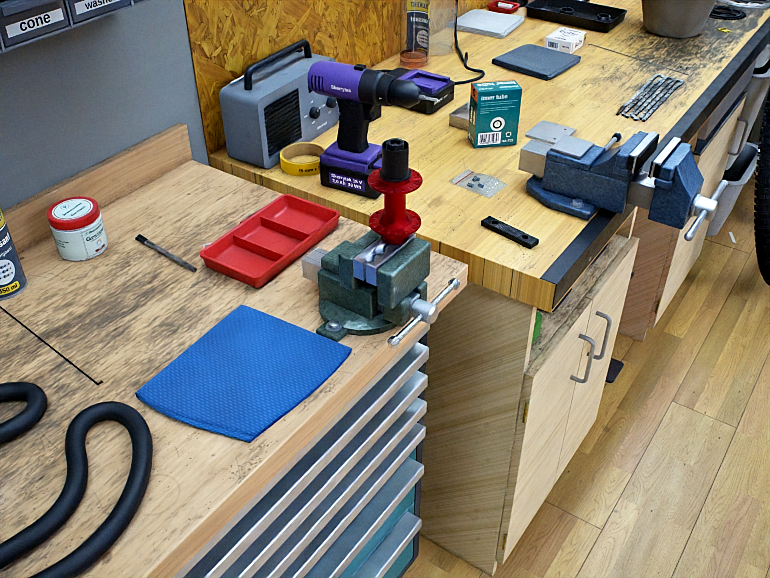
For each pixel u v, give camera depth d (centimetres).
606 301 154.1
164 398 89.9
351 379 93.9
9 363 95.9
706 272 254.6
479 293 124.3
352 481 111.5
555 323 137.8
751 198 292.6
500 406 135.6
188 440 85.8
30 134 111.7
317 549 109.3
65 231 110.1
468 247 119.3
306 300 105.8
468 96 164.9
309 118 145.3
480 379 135.0
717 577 165.2
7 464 83.0
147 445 82.8
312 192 132.9
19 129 109.9
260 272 110.7
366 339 99.3
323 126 150.3
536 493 164.1
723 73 175.1
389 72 165.5
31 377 93.9
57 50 110.5
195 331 100.7
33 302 105.8
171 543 75.2
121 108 123.8
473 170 138.8
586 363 159.2
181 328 101.2
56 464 83.0
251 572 94.6
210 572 86.6
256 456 83.9
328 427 98.2
